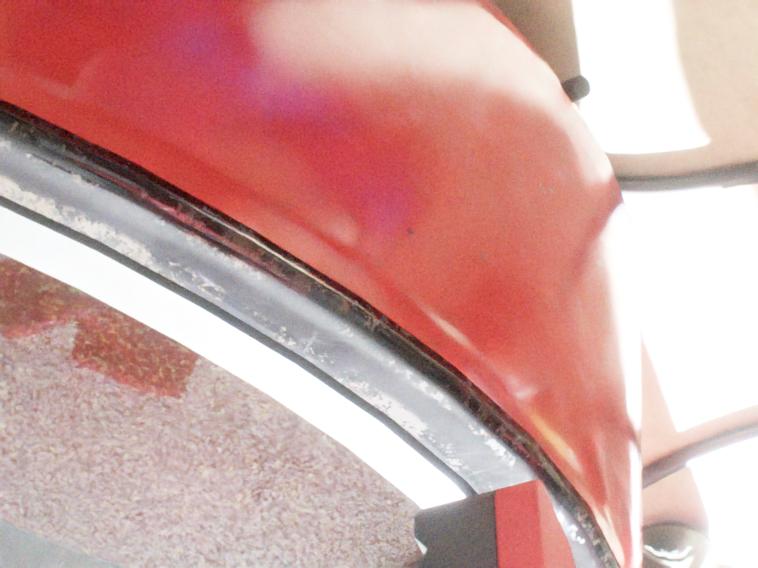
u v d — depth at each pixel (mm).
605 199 393
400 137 317
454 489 301
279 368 282
